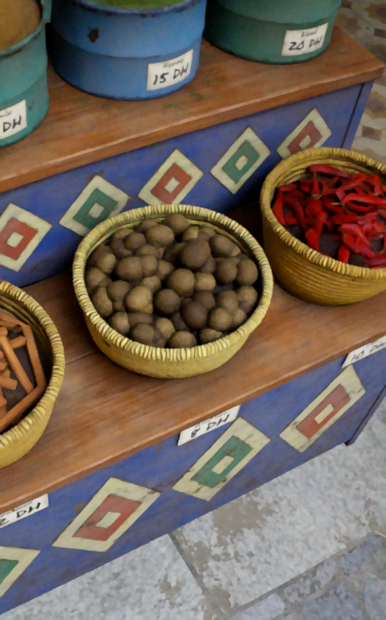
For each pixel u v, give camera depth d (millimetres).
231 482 1211
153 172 920
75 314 960
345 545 1296
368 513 1330
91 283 859
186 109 864
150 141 854
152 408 889
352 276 880
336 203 884
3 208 847
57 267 984
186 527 1311
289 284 960
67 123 845
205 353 797
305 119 971
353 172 1001
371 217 907
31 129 829
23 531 941
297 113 955
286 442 1184
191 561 1278
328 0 860
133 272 839
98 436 867
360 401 1209
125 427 874
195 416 884
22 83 768
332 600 1243
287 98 902
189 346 815
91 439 865
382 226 919
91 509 990
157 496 1079
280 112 937
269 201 967
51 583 1181
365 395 1196
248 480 1251
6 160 808
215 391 903
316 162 992
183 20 797
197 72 907
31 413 751
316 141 1022
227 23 900
